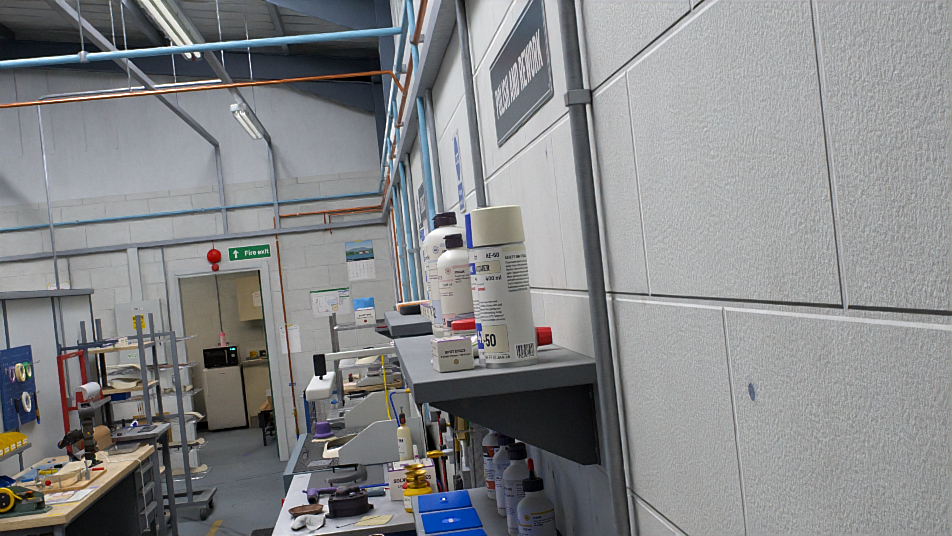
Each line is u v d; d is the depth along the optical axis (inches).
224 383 596.20
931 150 20.97
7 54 459.44
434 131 139.65
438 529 76.83
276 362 473.64
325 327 476.29
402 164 226.92
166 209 470.14
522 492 72.25
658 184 40.20
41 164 469.91
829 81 25.07
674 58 36.61
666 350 41.56
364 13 325.25
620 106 44.58
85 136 471.68
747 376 32.77
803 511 29.47
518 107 70.60
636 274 44.92
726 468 35.76
